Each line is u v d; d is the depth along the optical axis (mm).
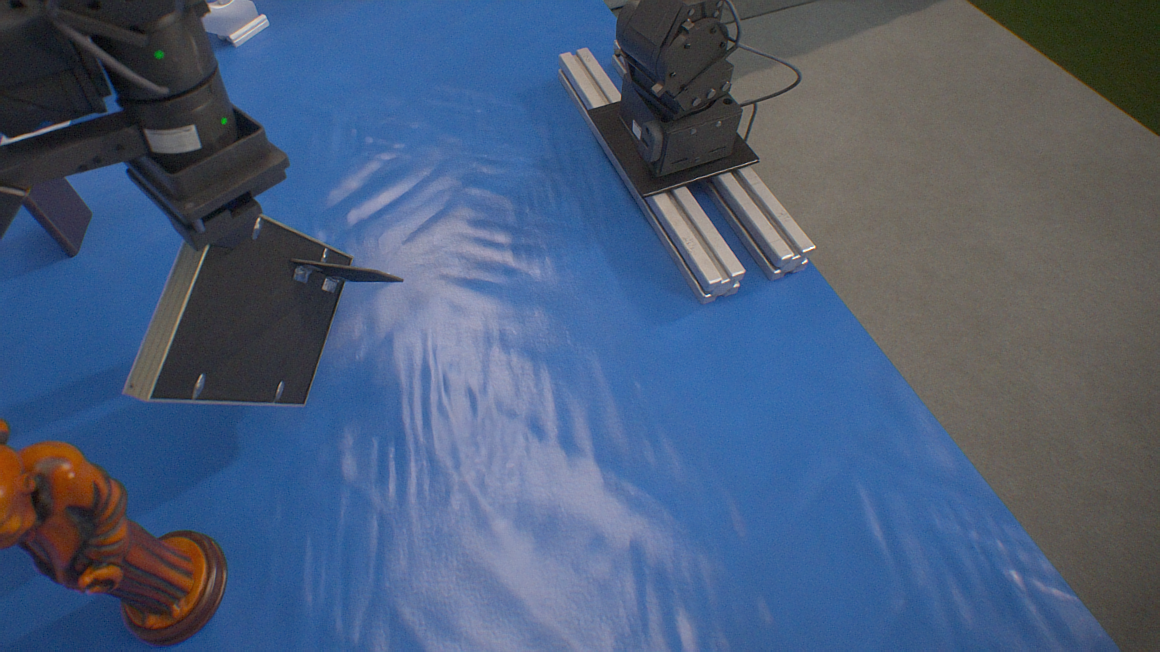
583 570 523
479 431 598
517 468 576
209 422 617
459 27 988
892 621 492
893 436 577
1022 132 1974
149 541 457
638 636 494
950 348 1553
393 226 754
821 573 514
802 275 684
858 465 563
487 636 499
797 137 2009
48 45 324
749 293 674
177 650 503
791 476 560
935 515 535
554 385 622
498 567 528
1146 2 2338
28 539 358
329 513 560
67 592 533
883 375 612
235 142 419
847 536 529
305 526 555
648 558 526
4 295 721
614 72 904
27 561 549
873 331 1591
